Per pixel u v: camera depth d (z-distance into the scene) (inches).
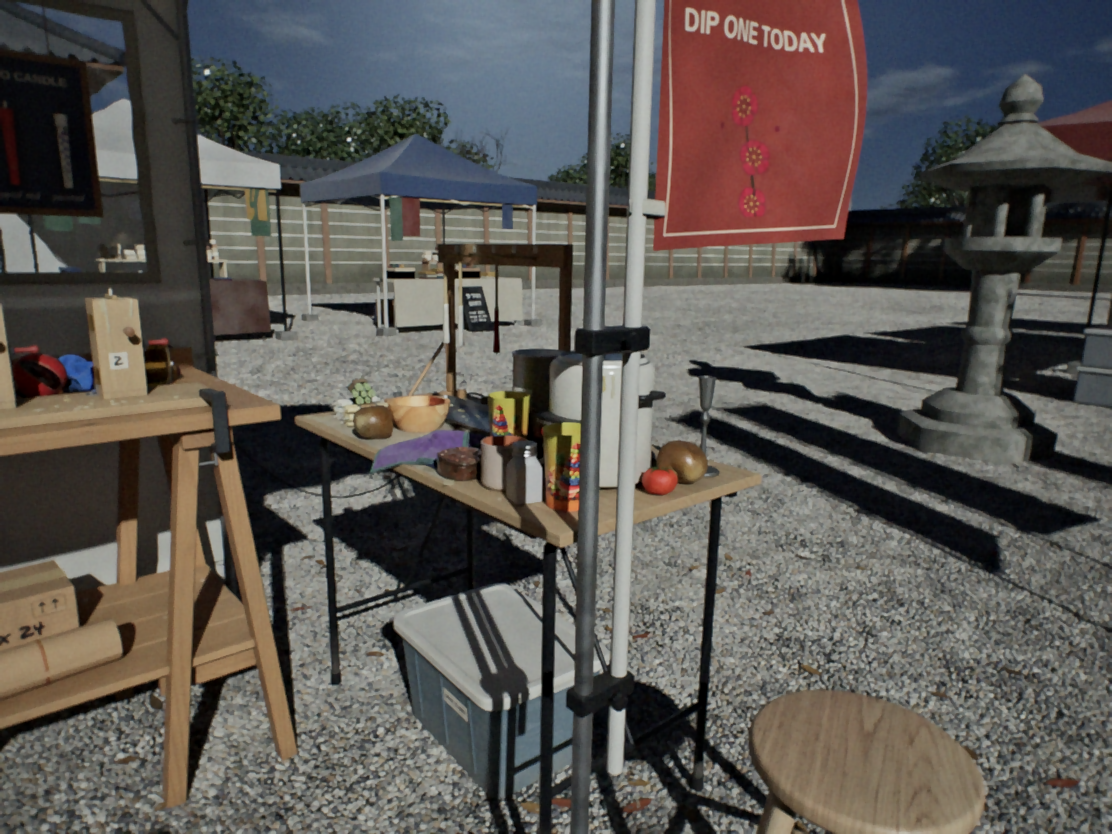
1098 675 78.87
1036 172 148.67
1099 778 63.30
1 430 47.18
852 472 152.76
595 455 33.26
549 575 45.21
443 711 63.40
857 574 103.00
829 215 39.50
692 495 49.27
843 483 144.26
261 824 56.75
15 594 58.26
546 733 47.60
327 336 370.26
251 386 232.76
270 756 64.57
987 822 58.23
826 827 34.84
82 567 74.00
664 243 34.38
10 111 61.94
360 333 382.55
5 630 57.16
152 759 63.81
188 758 63.73
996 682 77.11
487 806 58.78
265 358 292.38
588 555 34.25
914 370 294.14
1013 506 132.76
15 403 50.29
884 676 78.32
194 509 54.93
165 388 58.29
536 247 64.34
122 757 63.83
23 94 63.05
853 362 312.70
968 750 66.43
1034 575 103.59
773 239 37.59
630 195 32.48
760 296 785.87
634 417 34.58
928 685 76.47
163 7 69.12
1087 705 73.64
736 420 199.16
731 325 462.34
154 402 52.99
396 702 72.29
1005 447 159.43
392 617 88.56
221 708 70.88
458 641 64.35
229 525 57.43
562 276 63.10
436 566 103.27
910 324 491.31
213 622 63.16
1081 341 401.83
